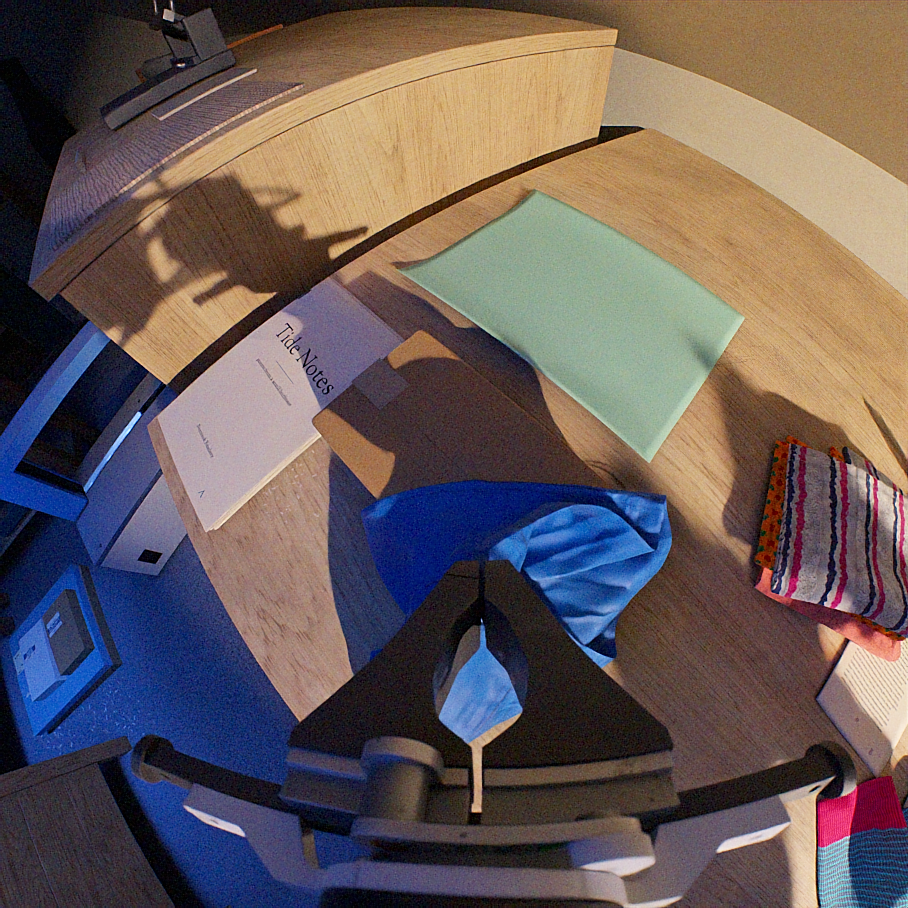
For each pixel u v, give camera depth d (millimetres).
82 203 211
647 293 323
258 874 715
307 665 227
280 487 277
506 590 117
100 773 706
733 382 282
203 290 312
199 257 284
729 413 272
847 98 210
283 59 337
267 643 234
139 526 949
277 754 892
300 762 62
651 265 329
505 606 110
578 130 467
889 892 94
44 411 675
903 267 307
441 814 53
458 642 111
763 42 220
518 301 325
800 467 225
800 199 383
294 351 313
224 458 280
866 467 208
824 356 286
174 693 965
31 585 1130
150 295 271
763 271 334
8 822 405
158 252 250
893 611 145
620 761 58
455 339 315
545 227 365
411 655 93
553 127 435
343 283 353
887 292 321
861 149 261
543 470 202
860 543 176
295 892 693
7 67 718
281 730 924
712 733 184
